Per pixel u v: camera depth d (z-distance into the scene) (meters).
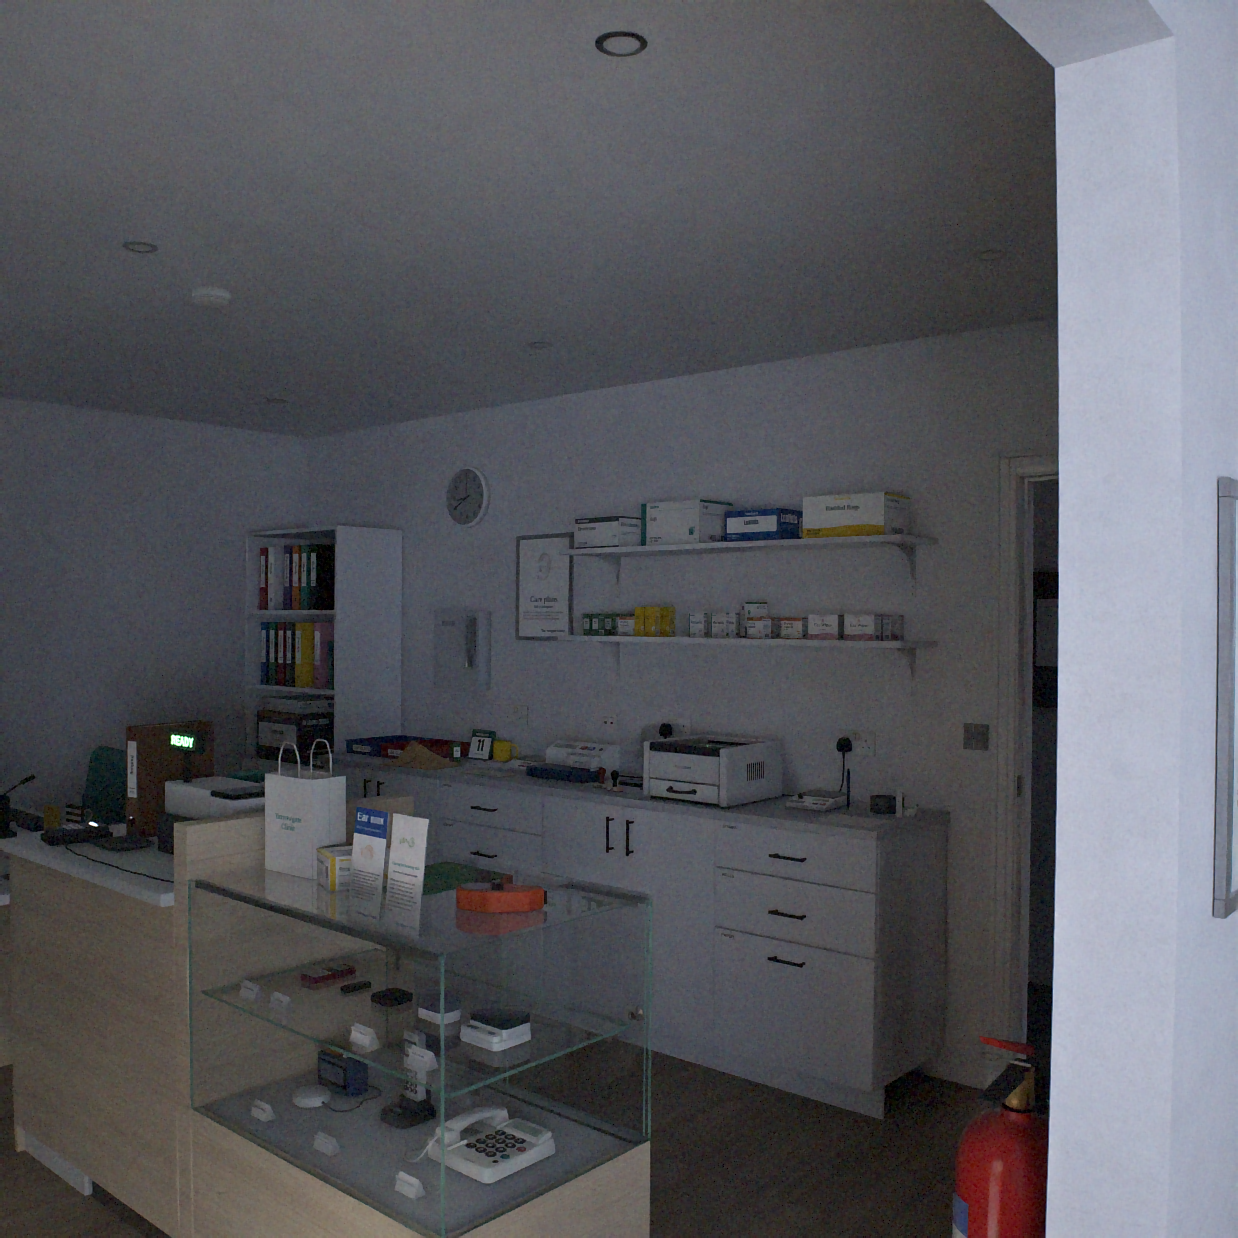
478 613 5.278
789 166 2.454
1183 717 1.120
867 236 2.903
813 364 4.235
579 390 4.934
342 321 3.780
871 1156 3.308
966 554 3.853
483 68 2.014
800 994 3.682
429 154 2.399
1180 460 1.112
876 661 4.068
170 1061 2.660
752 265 3.158
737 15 1.826
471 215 2.772
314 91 2.100
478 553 5.390
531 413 5.171
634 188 2.591
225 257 3.091
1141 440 1.136
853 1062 3.556
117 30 1.860
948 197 2.621
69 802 5.292
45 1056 3.109
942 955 3.861
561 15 1.830
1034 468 3.691
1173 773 1.115
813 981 3.651
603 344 4.096
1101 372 1.161
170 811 3.078
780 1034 3.729
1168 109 1.116
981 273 3.200
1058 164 1.188
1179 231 1.112
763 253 3.052
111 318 3.721
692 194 2.626
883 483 4.052
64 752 5.275
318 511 6.207
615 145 2.351
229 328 3.866
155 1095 2.708
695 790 3.975
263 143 2.335
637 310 3.637
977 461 3.828
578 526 4.664
